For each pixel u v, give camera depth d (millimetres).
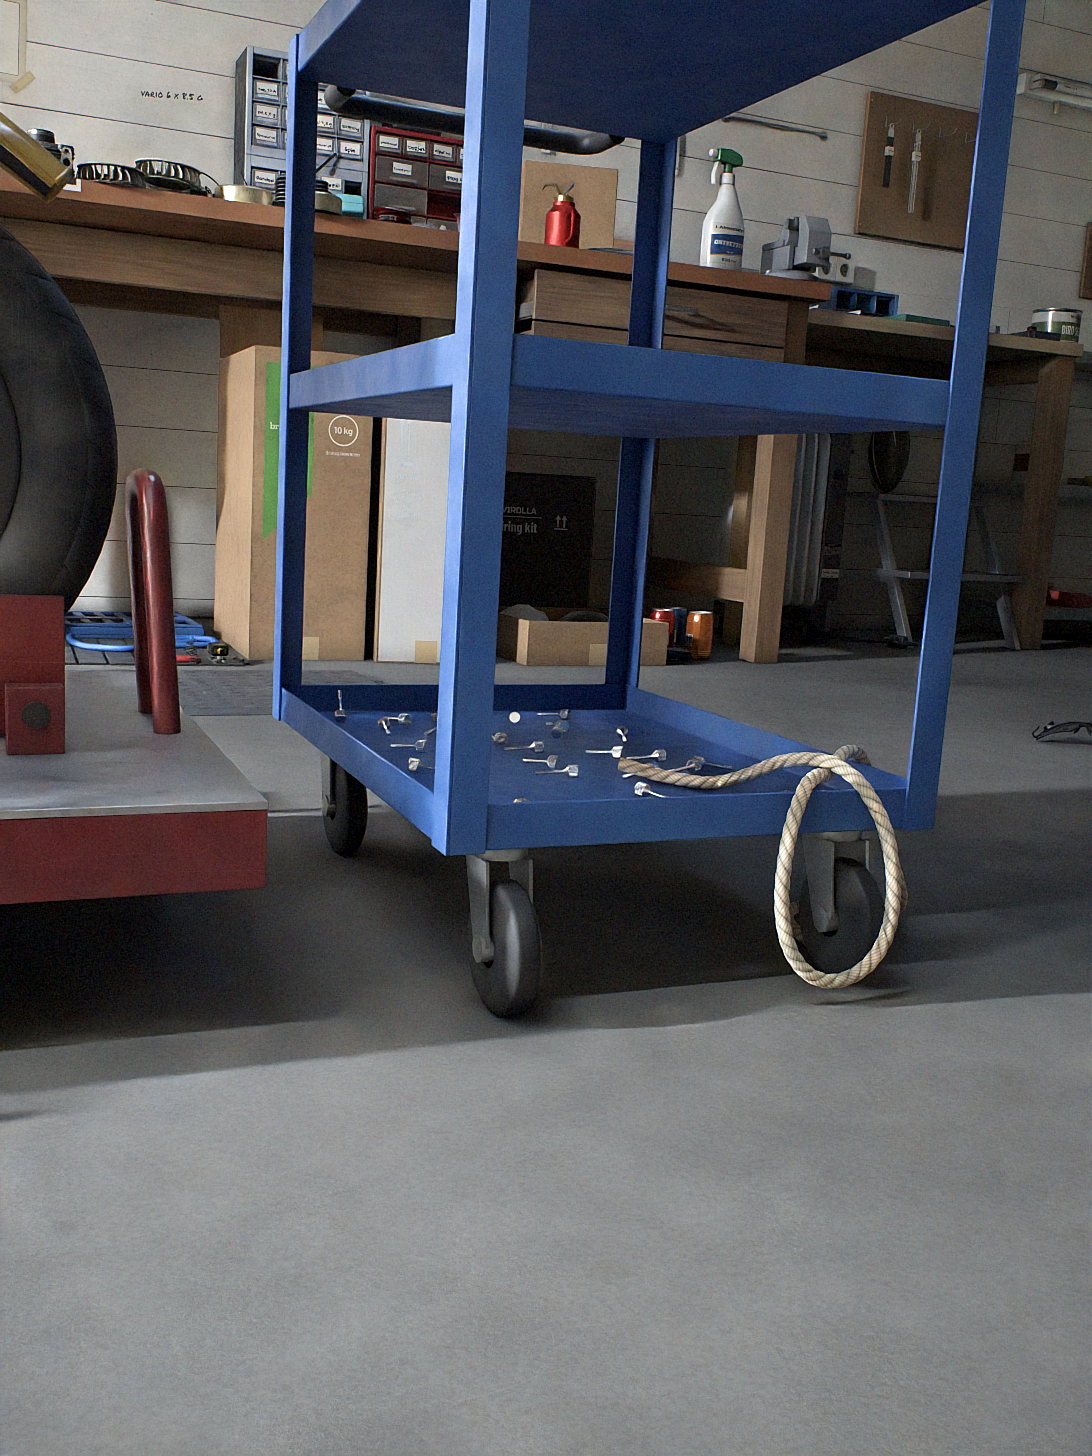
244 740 1971
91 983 1011
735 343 3198
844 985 1045
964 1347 630
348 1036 942
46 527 1046
